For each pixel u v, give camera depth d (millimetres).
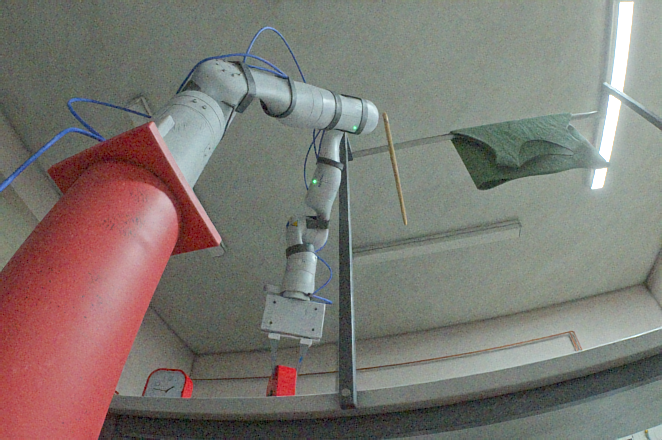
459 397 506
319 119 699
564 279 2826
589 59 1602
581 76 1674
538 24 1520
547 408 469
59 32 1555
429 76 1765
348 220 842
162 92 1839
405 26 1598
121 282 222
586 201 2255
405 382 2975
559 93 1758
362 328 3305
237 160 2142
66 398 156
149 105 1889
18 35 1530
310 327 754
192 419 611
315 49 1694
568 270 2747
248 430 572
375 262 2585
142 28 1591
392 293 2949
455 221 2419
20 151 1990
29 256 188
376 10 1553
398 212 2382
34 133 1973
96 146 276
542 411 477
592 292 2959
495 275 2789
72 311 181
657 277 2656
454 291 2927
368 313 3142
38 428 135
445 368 2966
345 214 862
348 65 1747
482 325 3173
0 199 2355
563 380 486
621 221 2364
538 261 2675
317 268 2763
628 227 2403
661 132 1832
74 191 244
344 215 860
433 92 1824
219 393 3333
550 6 1449
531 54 1631
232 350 3673
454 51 1665
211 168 2181
